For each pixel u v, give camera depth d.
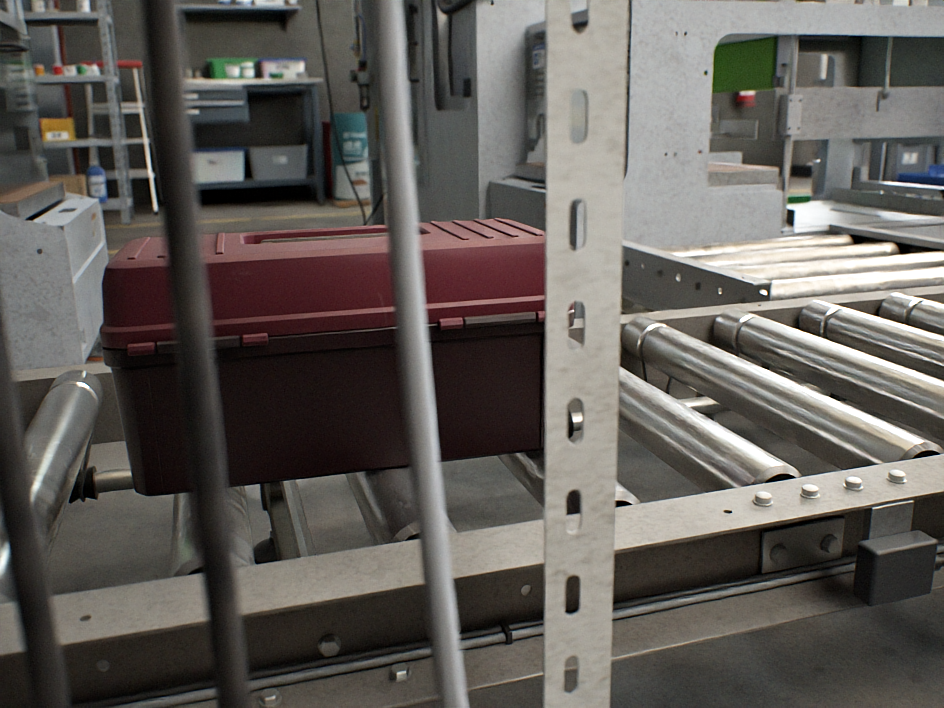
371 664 0.609
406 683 0.596
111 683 0.573
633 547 0.600
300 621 0.603
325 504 1.348
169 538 1.247
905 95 2.113
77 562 1.182
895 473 0.691
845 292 1.480
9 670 0.551
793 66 1.976
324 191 6.636
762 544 0.703
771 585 0.699
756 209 2.009
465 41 3.301
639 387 0.917
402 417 0.703
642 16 1.814
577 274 0.422
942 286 1.443
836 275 1.508
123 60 6.013
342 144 5.796
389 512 0.652
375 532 0.658
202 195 6.386
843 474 0.709
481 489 1.390
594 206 0.415
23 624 0.243
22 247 1.579
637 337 1.188
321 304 0.659
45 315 1.619
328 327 0.661
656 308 1.697
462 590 0.635
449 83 3.318
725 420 1.674
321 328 0.660
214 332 0.640
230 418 0.666
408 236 0.272
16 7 3.657
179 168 0.224
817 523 0.714
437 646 0.289
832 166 2.771
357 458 0.703
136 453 0.656
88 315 1.780
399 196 0.269
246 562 0.593
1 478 0.239
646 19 1.819
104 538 1.250
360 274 0.662
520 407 0.728
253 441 0.676
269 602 0.539
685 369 1.068
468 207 2.585
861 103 2.082
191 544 0.600
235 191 6.447
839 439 0.811
